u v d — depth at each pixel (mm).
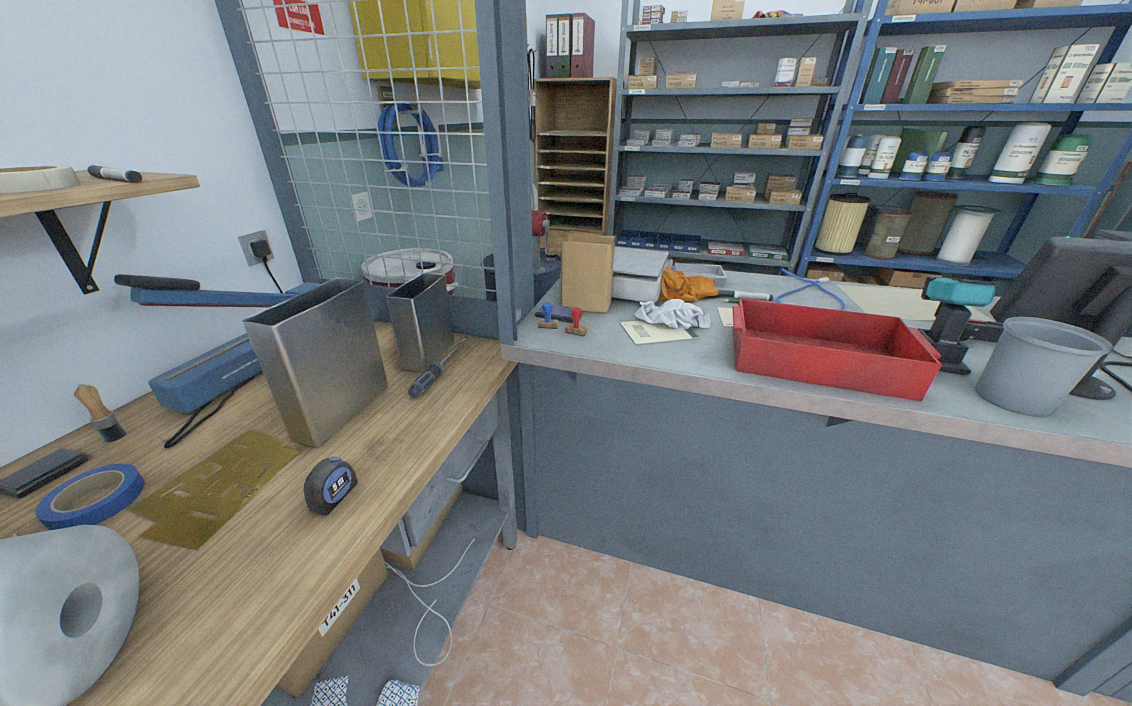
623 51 2366
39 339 744
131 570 500
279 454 745
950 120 2404
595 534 1409
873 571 1129
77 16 729
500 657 1172
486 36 627
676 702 1083
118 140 805
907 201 2640
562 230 2981
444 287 1015
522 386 1175
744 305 921
